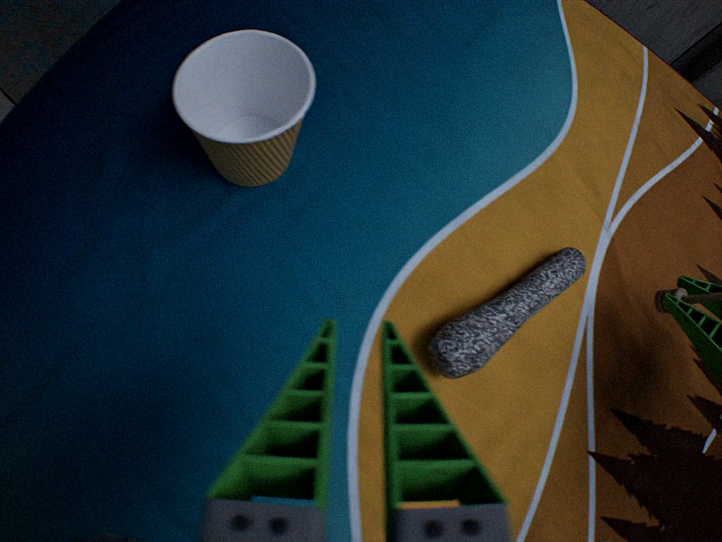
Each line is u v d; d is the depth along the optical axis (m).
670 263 0.383
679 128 0.438
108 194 0.316
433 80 0.387
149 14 0.363
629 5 0.749
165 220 0.318
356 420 0.304
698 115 0.454
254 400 0.297
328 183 0.345
